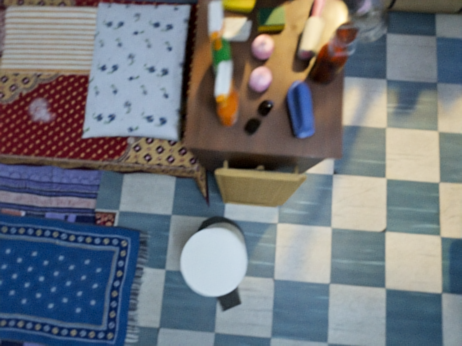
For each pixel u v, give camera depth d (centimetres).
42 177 150.0
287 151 74.0
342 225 144.5
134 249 143.8
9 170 150.8
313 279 140.9
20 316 139.6
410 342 136.1
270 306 139.4
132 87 99.3
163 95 100.2
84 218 146.3
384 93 154.3
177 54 104.3
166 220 146.1
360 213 145.2
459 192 146.0
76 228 145.3
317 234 144.0
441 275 140.4
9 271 142.7
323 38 78.4
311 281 140.8
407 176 147.6
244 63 77.7
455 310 137.9
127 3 117.7
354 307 138.7
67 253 143.6
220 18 55.3
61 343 137.5
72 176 149.9
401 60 156.9
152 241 144.7
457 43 157.9
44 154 110.1
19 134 110.1
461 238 142.7
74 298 140.4
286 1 80.2
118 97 99.4
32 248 144.1
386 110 153.2
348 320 137.9
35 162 118.8
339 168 148.7
